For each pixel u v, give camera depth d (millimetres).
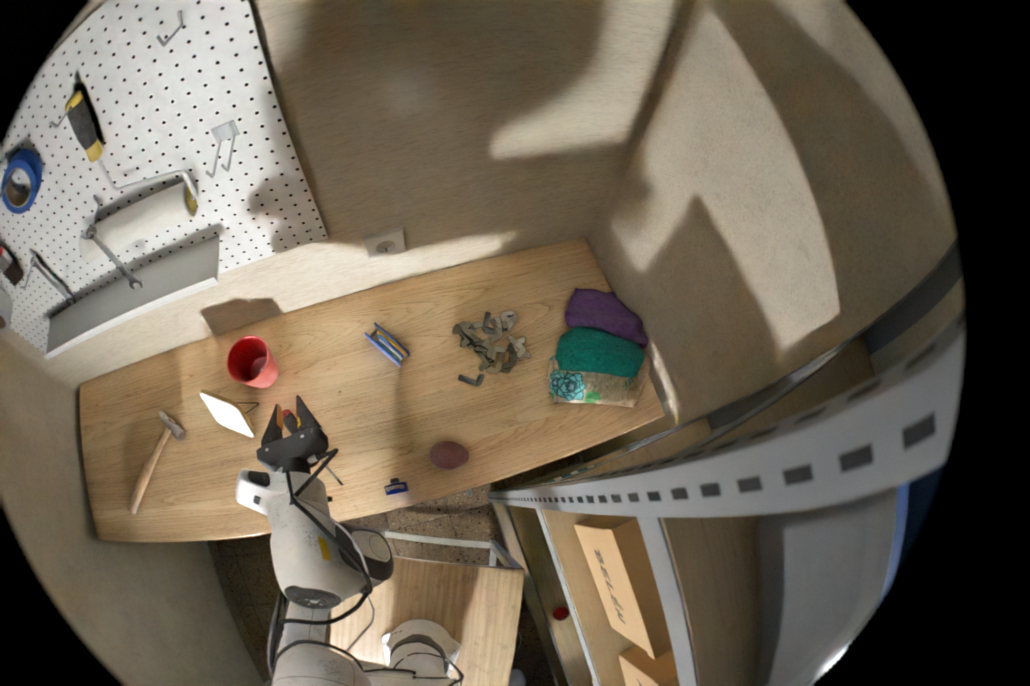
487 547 1401
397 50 449
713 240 625
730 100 460
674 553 251
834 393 303
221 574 1338
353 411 861
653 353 925
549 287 994
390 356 884
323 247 784
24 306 440
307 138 535
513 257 1023
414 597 818
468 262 1017
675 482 230
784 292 487
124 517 695
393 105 536
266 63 393
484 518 1565
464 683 718
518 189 809
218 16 282
